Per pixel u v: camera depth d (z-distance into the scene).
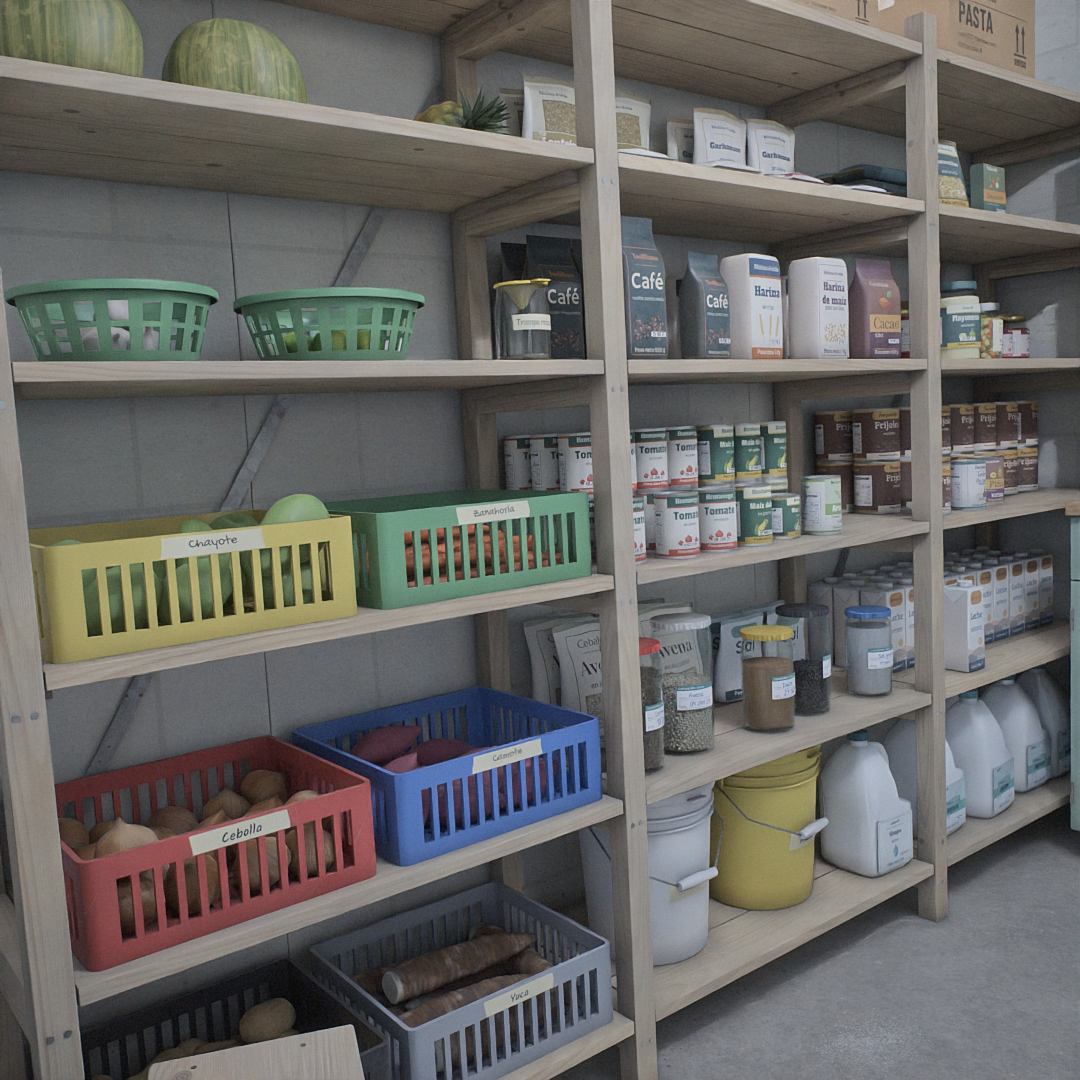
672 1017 1.948
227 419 1.658
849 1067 1.772
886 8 2.308
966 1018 1.896
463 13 1.744
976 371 2.421
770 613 2.276
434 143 1.417
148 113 1.226
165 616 1.300
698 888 1.894
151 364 1.188
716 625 2.258
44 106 1.182
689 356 1.805
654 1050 1.741
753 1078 1.756
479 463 1.895
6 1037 1.457
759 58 2.040
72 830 1.412
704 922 1.929
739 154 2.131
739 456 2.034
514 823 1.572
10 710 1.115
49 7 1.183
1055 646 2.565
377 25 1.783
